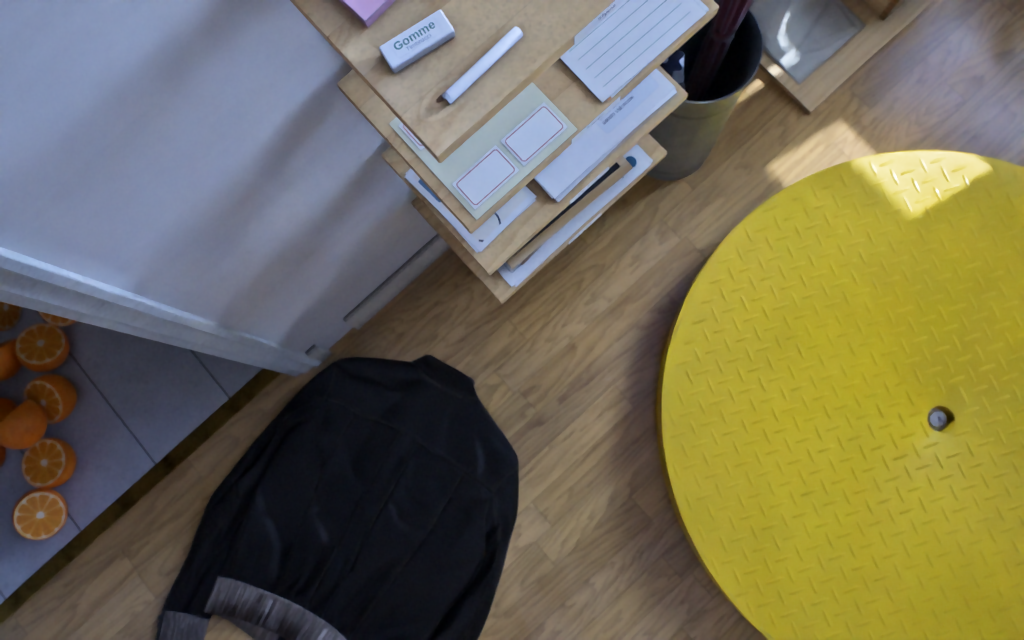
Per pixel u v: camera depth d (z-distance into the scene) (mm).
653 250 1797
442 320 1806
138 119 787
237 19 778
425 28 693
